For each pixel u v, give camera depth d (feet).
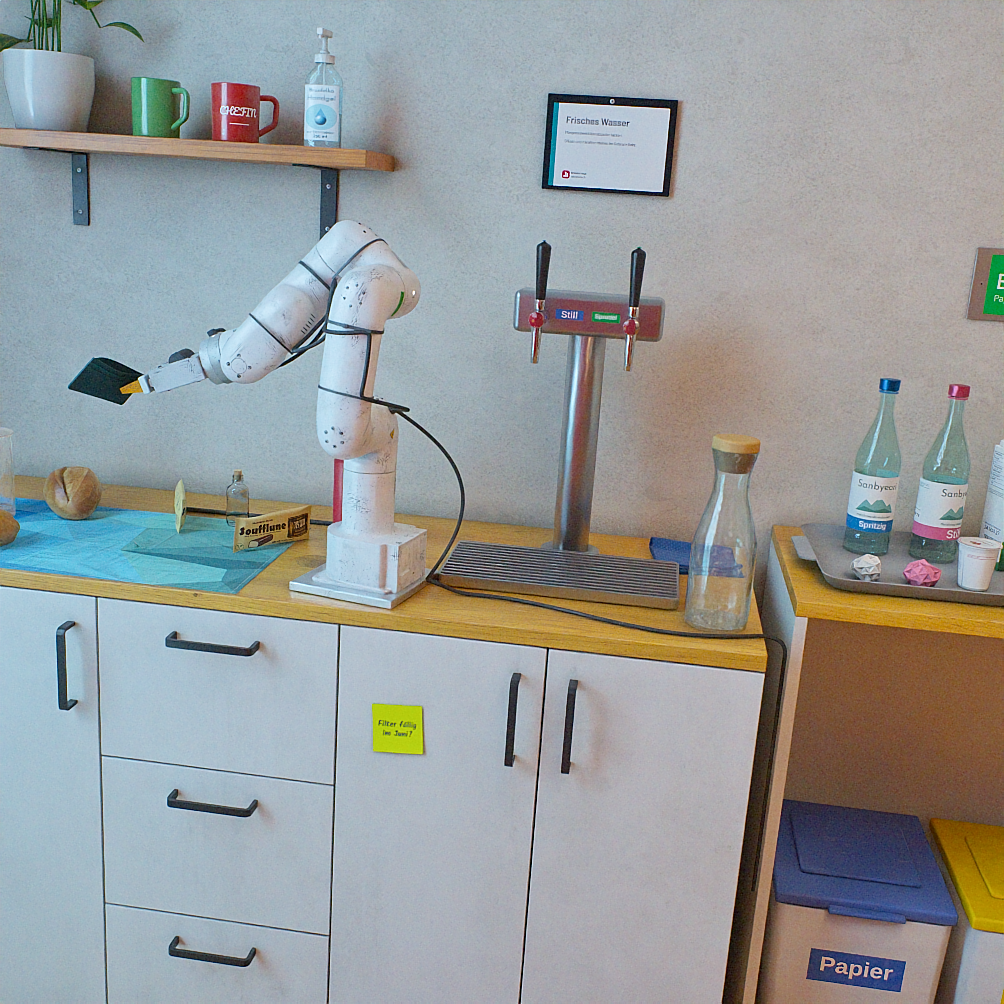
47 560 5.963
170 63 6.844
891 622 5.561
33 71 6.392
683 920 5.706
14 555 6.007
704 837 5.582
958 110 6.295
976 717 7.068
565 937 5.825
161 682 5.804
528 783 5.647
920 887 6.192
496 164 6.715
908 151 6.381
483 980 5.956
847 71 6.328
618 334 6.231
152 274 7.174
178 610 5.693
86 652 5.824
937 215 6.439
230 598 5.637
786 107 6.417
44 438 7.548
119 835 6.061
